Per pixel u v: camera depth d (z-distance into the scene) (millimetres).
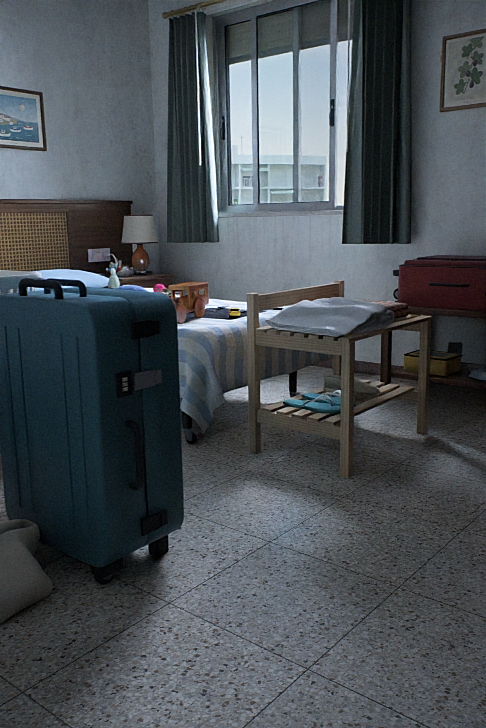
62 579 1767
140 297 1705
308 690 1335
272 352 2912
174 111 4459
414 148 3640
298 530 2018
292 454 2671
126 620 1580
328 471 2485
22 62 3998
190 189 4535
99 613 1610
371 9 3527
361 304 2561
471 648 1456
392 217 3618
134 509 1717
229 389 2719
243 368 2765
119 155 4618
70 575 1786
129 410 1667
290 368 3029
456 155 3505
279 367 2963
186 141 4457
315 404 2603
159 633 1527
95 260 4473
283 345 2510
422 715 1264
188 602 1649
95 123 4439
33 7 4014
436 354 3385
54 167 4240
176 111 4480
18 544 1681
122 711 1288
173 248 4895
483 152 3418
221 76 4491
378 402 2668
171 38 4371
